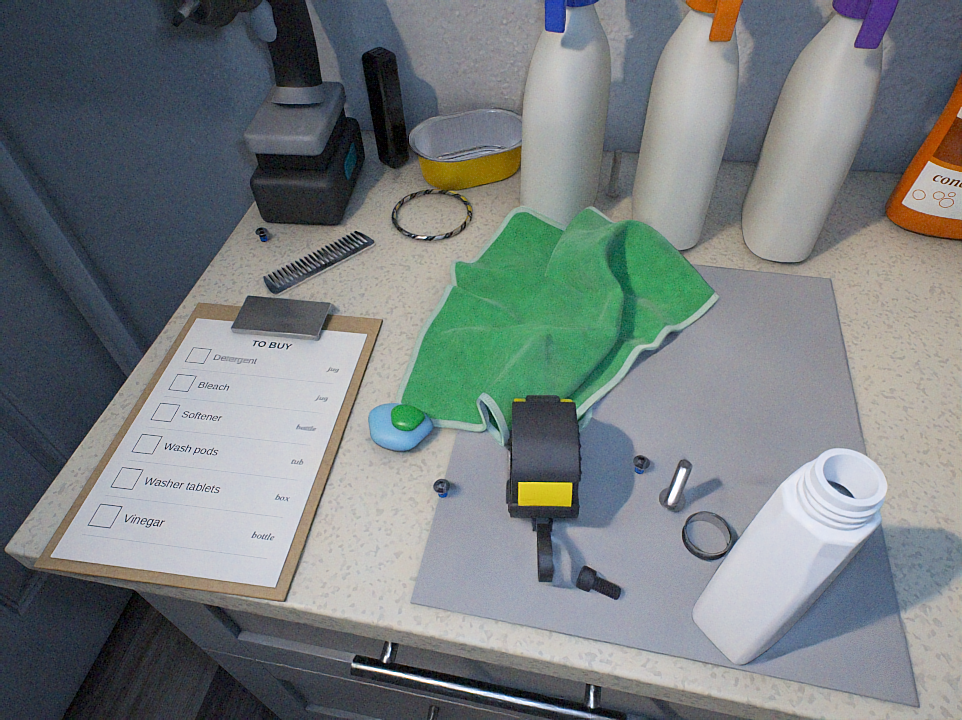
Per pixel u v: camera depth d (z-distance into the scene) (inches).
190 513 16.03
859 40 16.20
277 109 22.28
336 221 23.20
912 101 22.57
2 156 32.31
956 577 14.63
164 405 18.23
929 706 13.00
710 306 19.86
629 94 24.31
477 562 15.03
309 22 21.47
